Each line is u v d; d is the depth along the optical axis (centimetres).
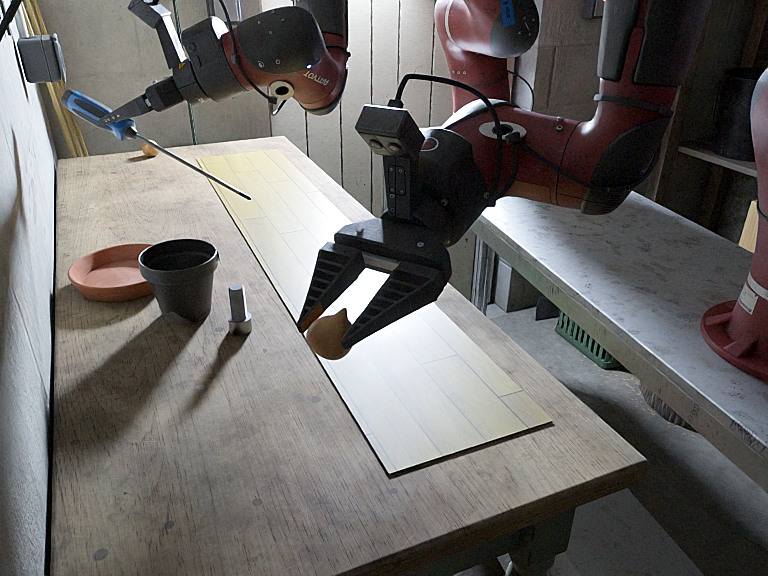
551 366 221.4
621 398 206.2
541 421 68.3
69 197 126.9
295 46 85.5
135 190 130.7
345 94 194.4
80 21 151.8
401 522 56.7
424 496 59.4
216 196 128.0
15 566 44.6
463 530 56.2
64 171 140.9
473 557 69.1
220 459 63.4
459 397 71.8
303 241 108.6
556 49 208.5
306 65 88.2
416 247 54.0
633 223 118.8
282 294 92.4
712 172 256.4
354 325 50.0
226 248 106.5
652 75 53.9
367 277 97.2
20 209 81.2
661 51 53.1
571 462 63.3
